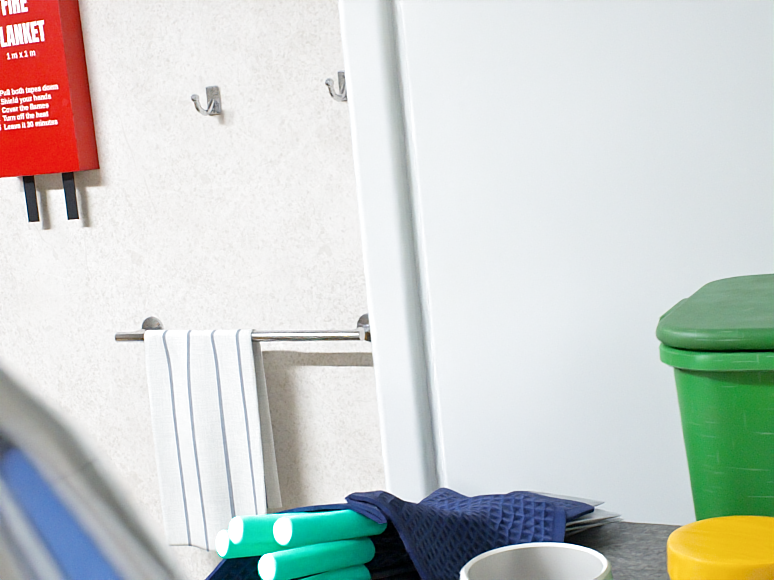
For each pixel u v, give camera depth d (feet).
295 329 6.155
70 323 6.809
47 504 0.393
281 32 5.930
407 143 3.665
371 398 6.019
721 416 2.402
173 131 6.302
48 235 6.782
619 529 3.345
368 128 3.671
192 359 6.169
